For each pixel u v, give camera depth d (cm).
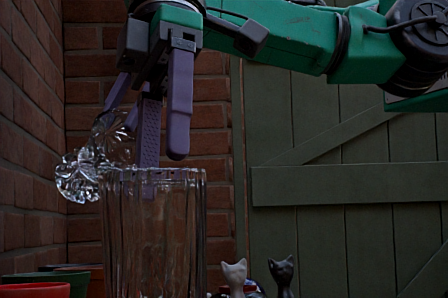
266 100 257.8
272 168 254.0
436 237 257.5
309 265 254.5
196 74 257.0
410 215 257.6
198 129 255.8
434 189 256.5
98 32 256.4
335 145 255.9
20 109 173.5
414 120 260.1
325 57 93.9
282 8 94.5
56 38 240.6
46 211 209.7
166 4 79.3
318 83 259.3
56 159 229.6
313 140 255.7
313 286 254.0
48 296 109.7
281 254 254.2
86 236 250.8
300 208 255.7
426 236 257.3
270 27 92.6
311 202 253.9
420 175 256.6
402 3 96.8
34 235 188.1
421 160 259.2
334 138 256.1
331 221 256.0
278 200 253.3
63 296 111.8
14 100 166.9
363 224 256.5
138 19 81.3
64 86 265.2
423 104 132.5
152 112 82.3
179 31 77.4
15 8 173.8
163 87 83.1
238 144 256.2
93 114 254.0
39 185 197.1
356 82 98.1
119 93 144.1
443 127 260.5
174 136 72.3
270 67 258.8
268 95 258.0
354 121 256.9
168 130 72.9
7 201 156.9
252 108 257.4
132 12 83.4
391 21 96.2
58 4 248.2
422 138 259.8
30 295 108.7
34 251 189.0
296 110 258.1
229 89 256.9
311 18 95.1
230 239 253.6
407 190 255.9
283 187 253.7
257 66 258.5
